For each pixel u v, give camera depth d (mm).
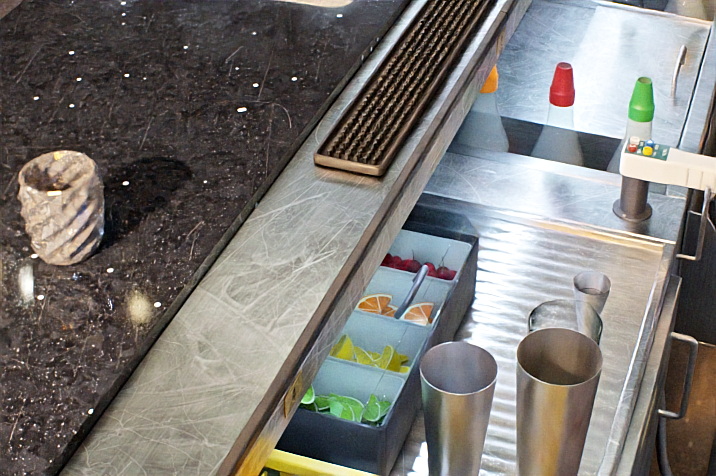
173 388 1145
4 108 1517
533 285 1778
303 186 1403
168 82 1562
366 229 1316
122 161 1419
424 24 1701
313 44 1638
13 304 1217
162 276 1252
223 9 1722
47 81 1569
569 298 1758
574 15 2469
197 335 1203
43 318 1200
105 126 1480
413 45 1640
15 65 1604
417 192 1441
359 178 1415
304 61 1601
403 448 1531
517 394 1373
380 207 1347
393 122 1502
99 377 1134
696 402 2720
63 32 1676
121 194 1367
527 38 2388
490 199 1931
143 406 1126
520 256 1831
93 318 1200
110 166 1411
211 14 1711
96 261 1272
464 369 1451
